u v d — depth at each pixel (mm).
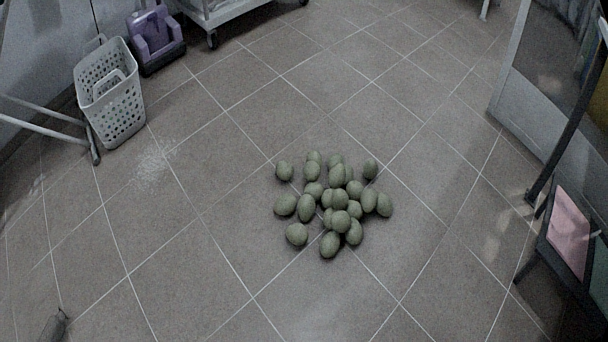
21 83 1146
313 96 1386
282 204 1011
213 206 1071
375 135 1252
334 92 1402
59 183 1129
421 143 1230
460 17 1975
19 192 1096
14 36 985
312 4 1927
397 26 1789
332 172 1033
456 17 1963
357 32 1720
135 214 1049
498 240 963
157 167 1172
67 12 1206
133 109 1198
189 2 1670
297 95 1391
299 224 966
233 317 858
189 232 1013
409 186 1110
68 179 1141
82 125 1279
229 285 914
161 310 857
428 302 863
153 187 1117
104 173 1158
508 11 2250
